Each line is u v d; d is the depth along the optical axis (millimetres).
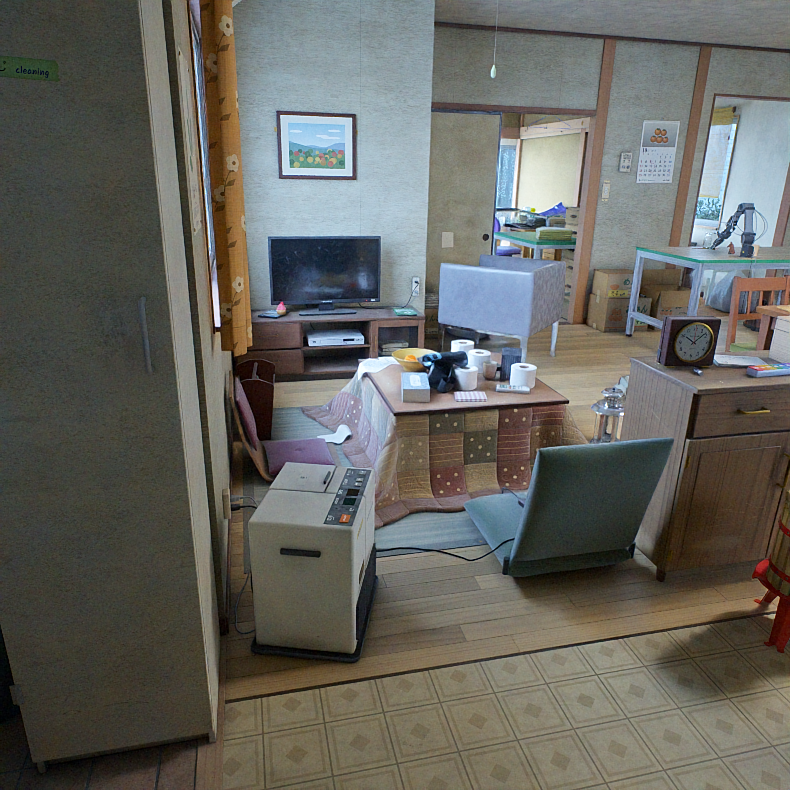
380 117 4056
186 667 1406
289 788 1410
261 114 3889
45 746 1388
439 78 4926
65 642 1316
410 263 4419
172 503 1270
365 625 1915
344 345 4121
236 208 1882
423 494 2649
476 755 1499
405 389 2675
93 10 972
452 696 1667
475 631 1907
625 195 5611
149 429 1209
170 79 1374
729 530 2088
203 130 3364
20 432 1155
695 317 2040
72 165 1034
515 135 8808
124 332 1139
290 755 1489
